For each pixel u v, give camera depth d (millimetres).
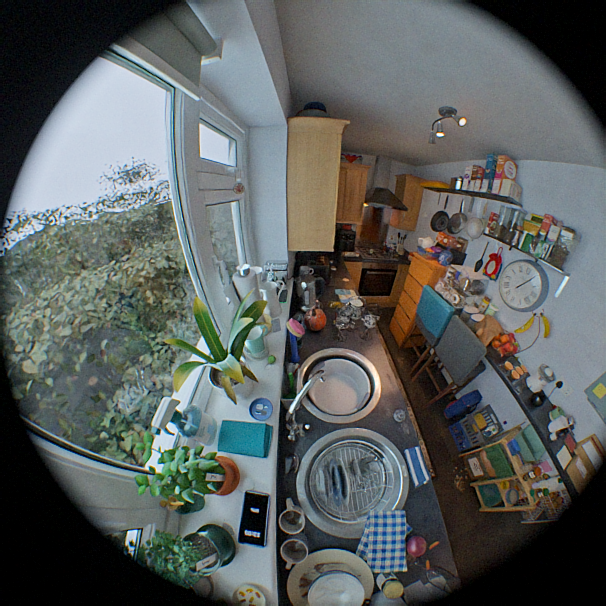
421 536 184
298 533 228
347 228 2345
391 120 853
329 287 1591
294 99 678
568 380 361
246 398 489
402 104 612
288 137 715
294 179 861
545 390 509
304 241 1087
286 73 410
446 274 1401
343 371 987
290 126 673
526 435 510
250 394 505
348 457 584
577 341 357
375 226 2605
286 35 197
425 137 987
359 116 879
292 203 942
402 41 182
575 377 318
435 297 1335
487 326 1022
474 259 1331
